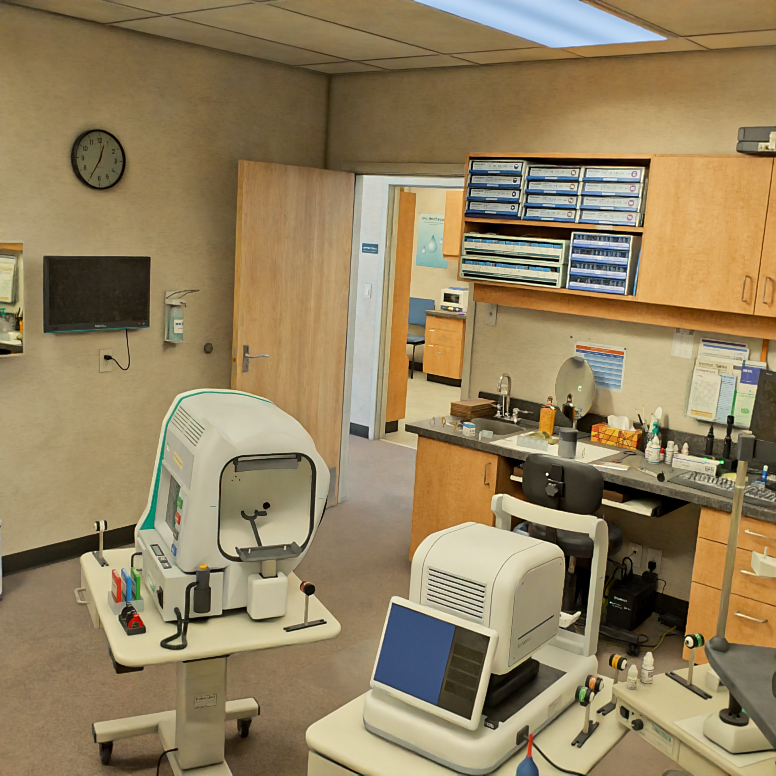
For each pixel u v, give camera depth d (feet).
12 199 13.966
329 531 17.846
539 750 6.521
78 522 15.724
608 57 14.638
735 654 5.301
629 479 12.836
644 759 10.783
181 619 8.096
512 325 16.272
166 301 16.293
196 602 8.113
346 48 15.414
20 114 13.852
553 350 15.796
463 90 16.468
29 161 14.072
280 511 9.122
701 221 12.876
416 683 6.529
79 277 14.736
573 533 12.961
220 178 16.819
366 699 6.812
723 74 13.565
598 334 15.232
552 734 6.915
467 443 14.544
